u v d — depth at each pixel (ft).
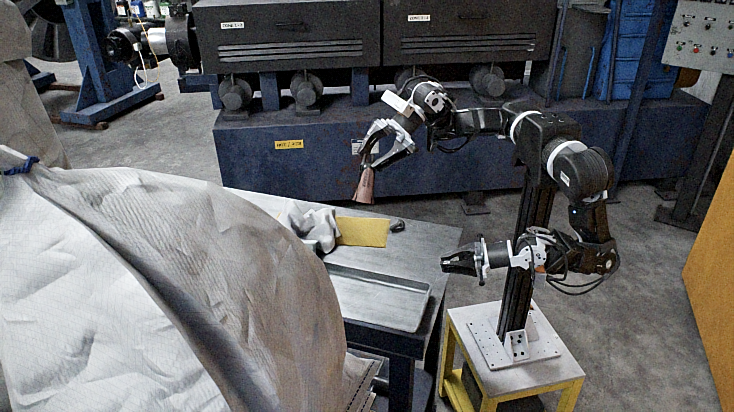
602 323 7.353
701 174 8.992
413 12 8.593
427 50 9.005
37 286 1.229
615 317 7.453
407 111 3.283
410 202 10.437
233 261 1.552
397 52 8.945
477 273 3.365
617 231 9.420
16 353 1.241
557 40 8.951
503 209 10.155
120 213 1.341
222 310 1.442
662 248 8.929
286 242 1.846
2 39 1.728
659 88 9.780
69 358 1.280
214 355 1.464
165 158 12.425
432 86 3.453
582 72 9.693
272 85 9.209
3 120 1.808
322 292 1.989
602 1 8.931
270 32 8.502
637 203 10.291
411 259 4.331
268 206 5.120
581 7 8.739
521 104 4.256
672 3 8.859
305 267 1.907
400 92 3.393
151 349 1.263
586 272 3.519
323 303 1.981
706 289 6.883
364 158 3.570
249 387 1.518
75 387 1.308
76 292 1.251
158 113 15.187
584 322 7.380
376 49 8.873
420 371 5.786
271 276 1.694
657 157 10.175
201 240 1.476
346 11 8.458
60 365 1.279
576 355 6.838
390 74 10.274
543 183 3.767
